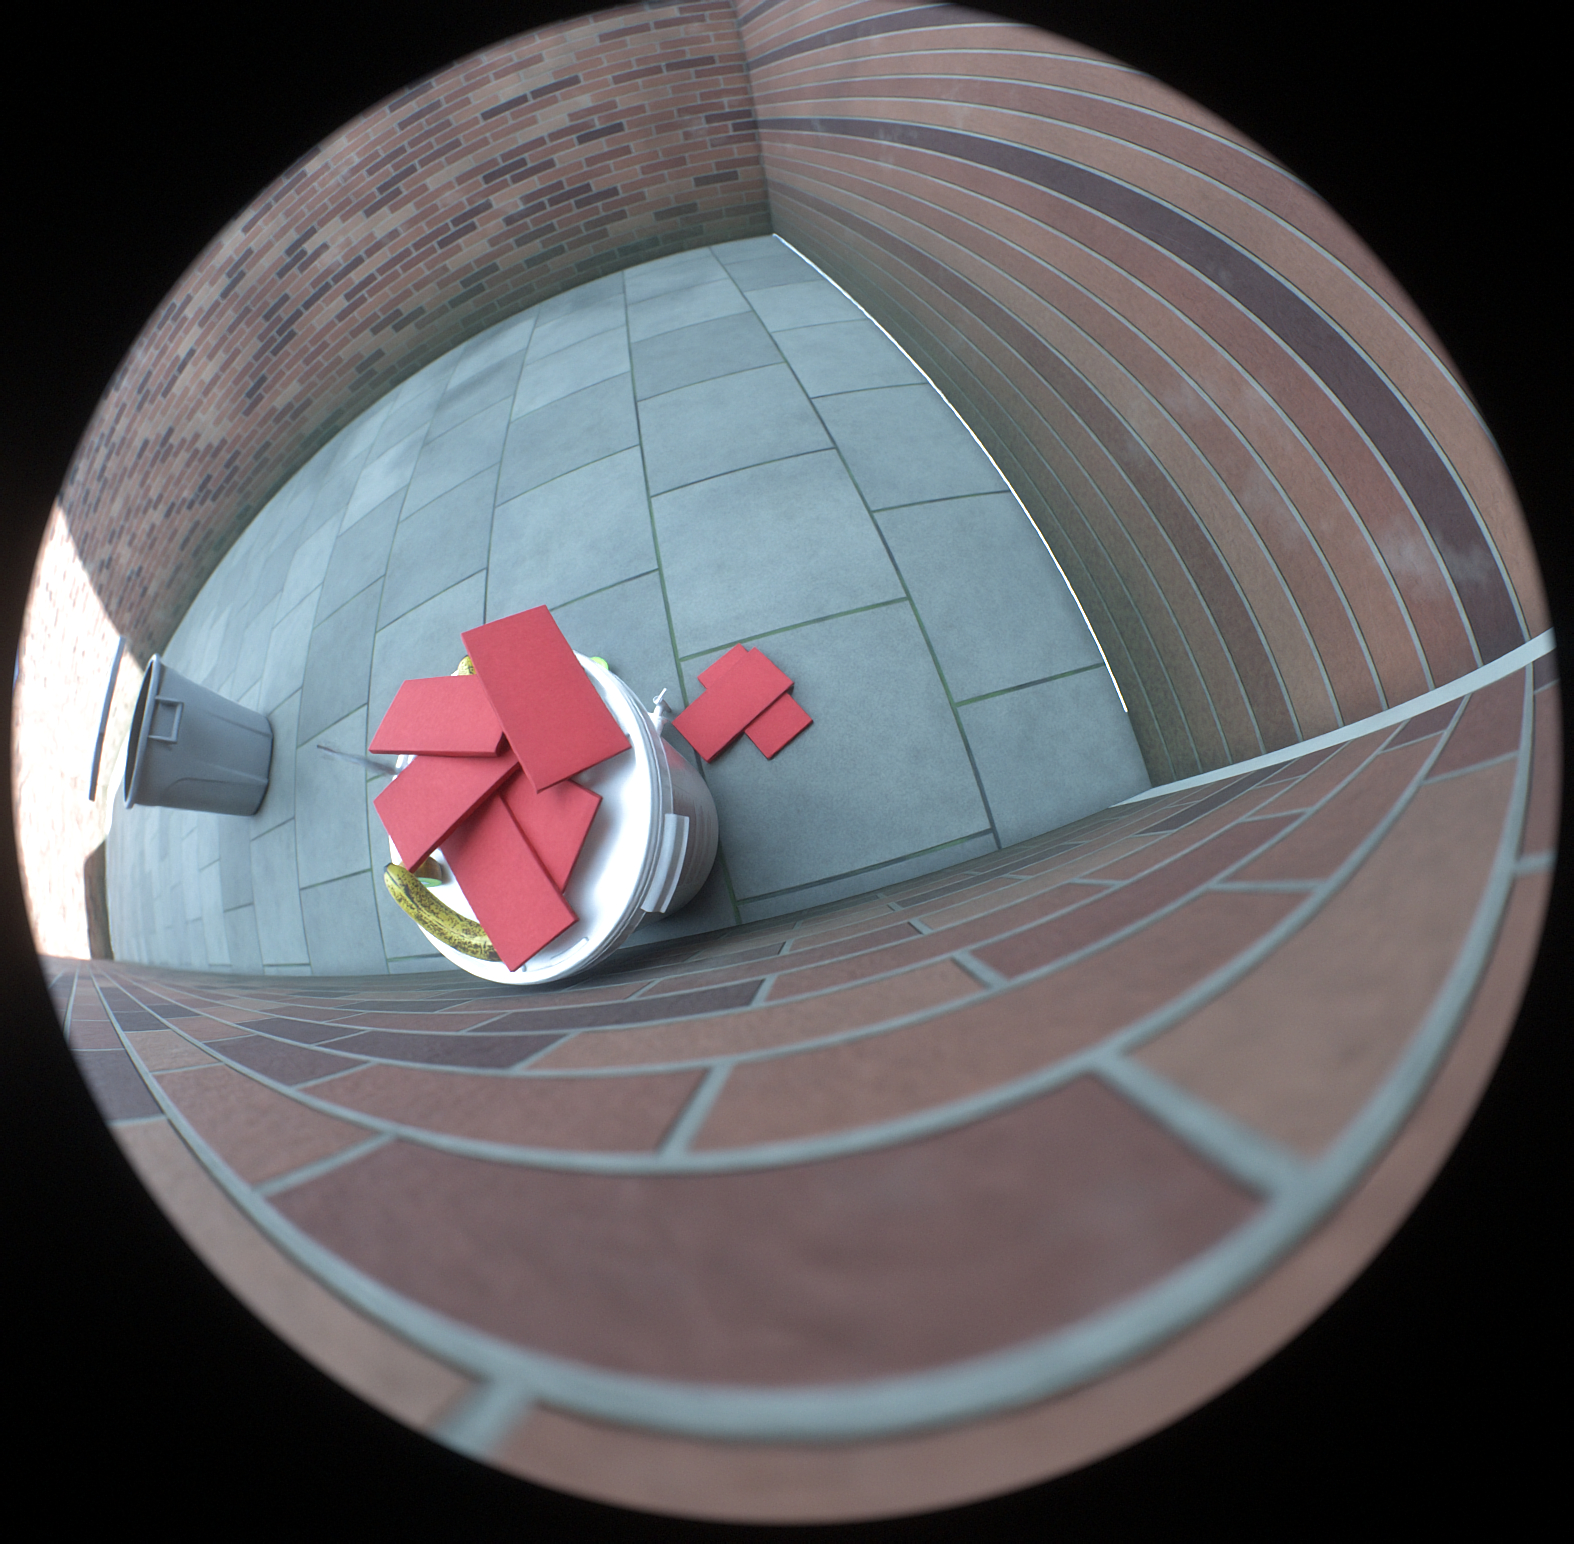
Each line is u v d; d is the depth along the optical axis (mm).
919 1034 142
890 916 427
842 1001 208
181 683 574
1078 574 780
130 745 448
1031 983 151
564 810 394
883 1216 57
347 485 1256
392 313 1037
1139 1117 55
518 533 990
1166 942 127
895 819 765
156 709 458
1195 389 321
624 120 544
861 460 934
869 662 826
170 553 1066
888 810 769
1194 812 328
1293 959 67
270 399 941
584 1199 71
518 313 1441
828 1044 157
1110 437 528
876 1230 53
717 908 759
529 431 1099
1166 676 620
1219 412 306
